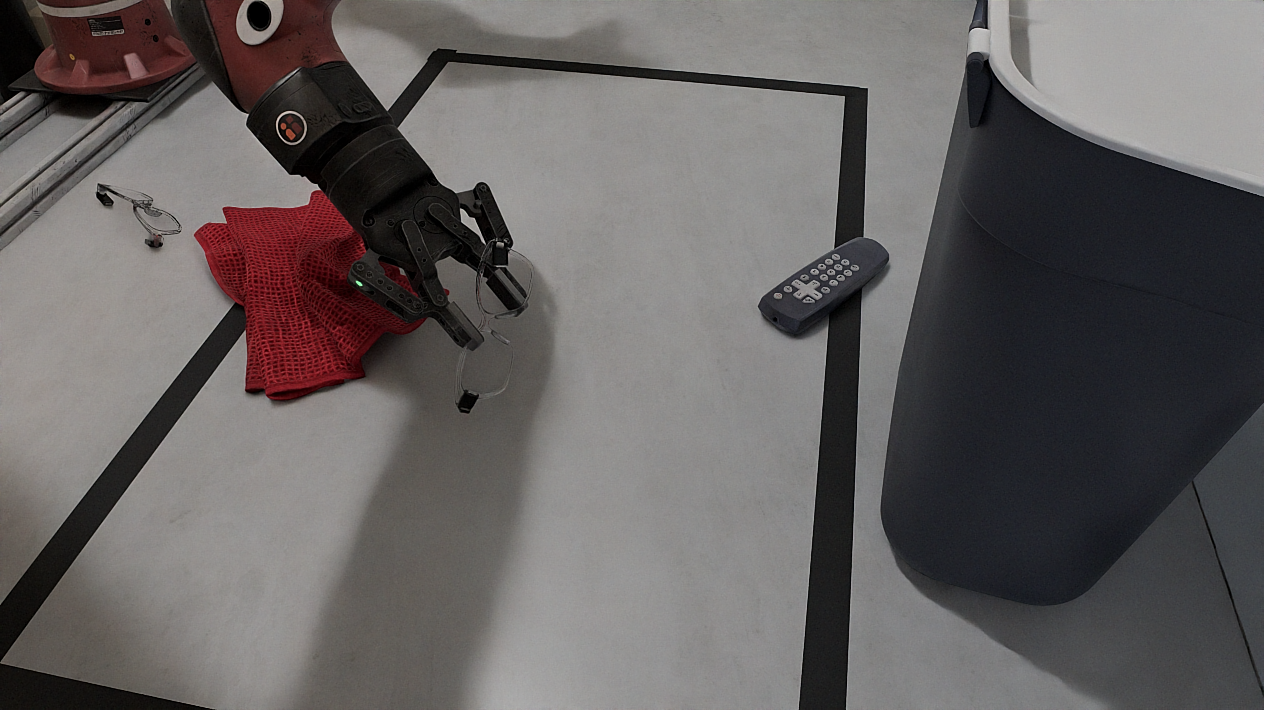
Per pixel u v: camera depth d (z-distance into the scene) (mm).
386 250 620
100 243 854
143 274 818
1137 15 459
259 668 535
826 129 1014
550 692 525
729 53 1160
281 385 690
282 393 698
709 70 1123
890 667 537
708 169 951
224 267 805
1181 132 369
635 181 933
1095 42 434
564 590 576
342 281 772
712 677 532
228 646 546
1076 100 389
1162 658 540
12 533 606
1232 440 596
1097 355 389
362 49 1170
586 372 724
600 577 583
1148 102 388
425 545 601
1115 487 445
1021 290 383
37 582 578
